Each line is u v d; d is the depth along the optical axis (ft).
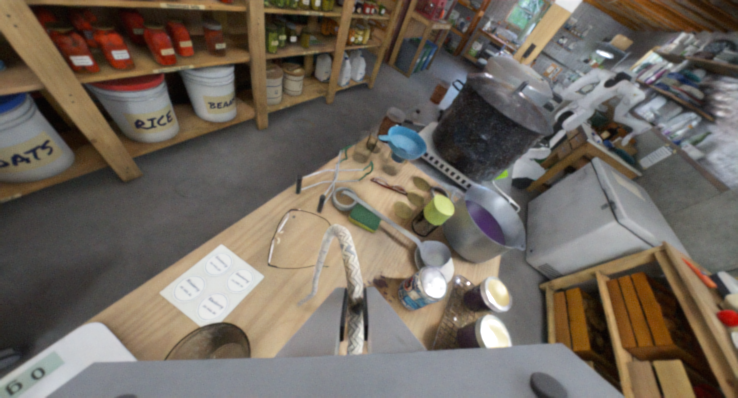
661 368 3.180
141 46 3.627
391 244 1.932
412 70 12.338
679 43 9.085
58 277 2.937
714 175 5.634
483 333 1.330
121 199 3.783
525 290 5.871
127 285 3.148
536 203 7.971
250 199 4.648
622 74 6.260
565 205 6.478
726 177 5.344
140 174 4.105
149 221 3.737
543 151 8.153
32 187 3.096
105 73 3.031
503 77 2.806
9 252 2.902
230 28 5.320
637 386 3.281
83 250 3.200
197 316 1.185
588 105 6.808
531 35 3.231
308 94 7.122
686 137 7.022
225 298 1.278
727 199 4.762
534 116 2.031
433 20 10.904
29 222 3.161
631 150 7.794
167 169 4.397
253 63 4.608
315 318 0.309
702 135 6.330
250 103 5.863
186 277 1.271
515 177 8.489
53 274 2.936
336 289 0.405
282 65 6.309
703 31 9.391
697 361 3.197
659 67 9.361
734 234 4.302
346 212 1.968
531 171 8.292
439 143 2.609
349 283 0.385
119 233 3.484
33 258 2.955
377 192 2.259
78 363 0.914
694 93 7.121
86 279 3.028
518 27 19.611
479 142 2.236
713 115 6.594
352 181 2.182
